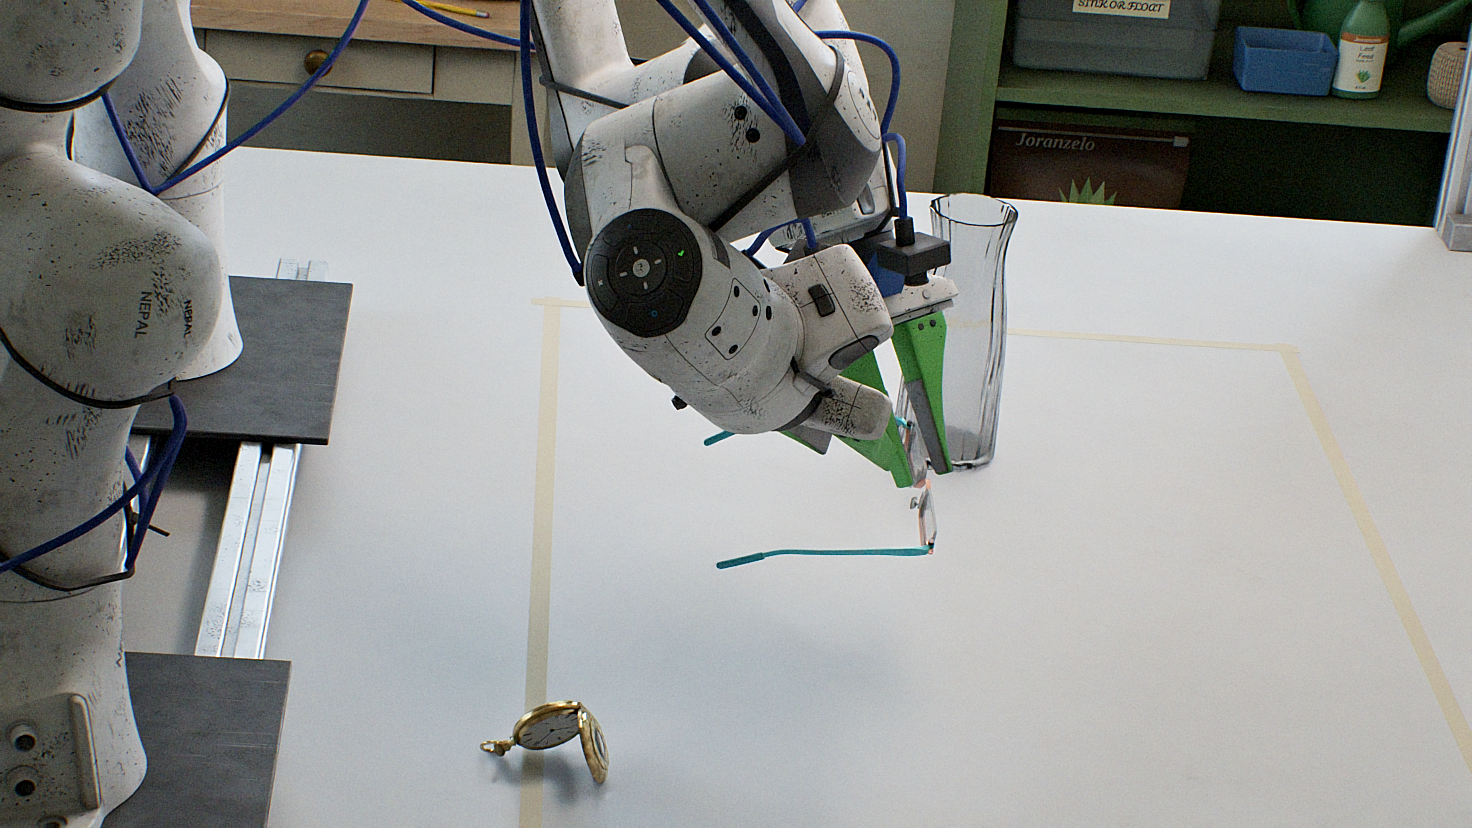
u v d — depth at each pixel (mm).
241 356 2551
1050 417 2693
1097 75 4232
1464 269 3072
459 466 2518
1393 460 2676
